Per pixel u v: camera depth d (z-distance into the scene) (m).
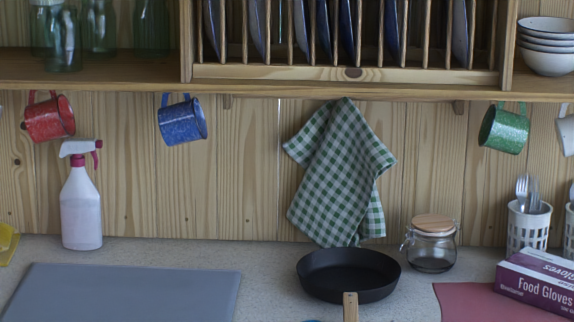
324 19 2.109
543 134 2.437
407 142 2.455
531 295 2.244
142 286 2.305
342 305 2.250
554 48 2.178
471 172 2.473
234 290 2.289
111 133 2.473
